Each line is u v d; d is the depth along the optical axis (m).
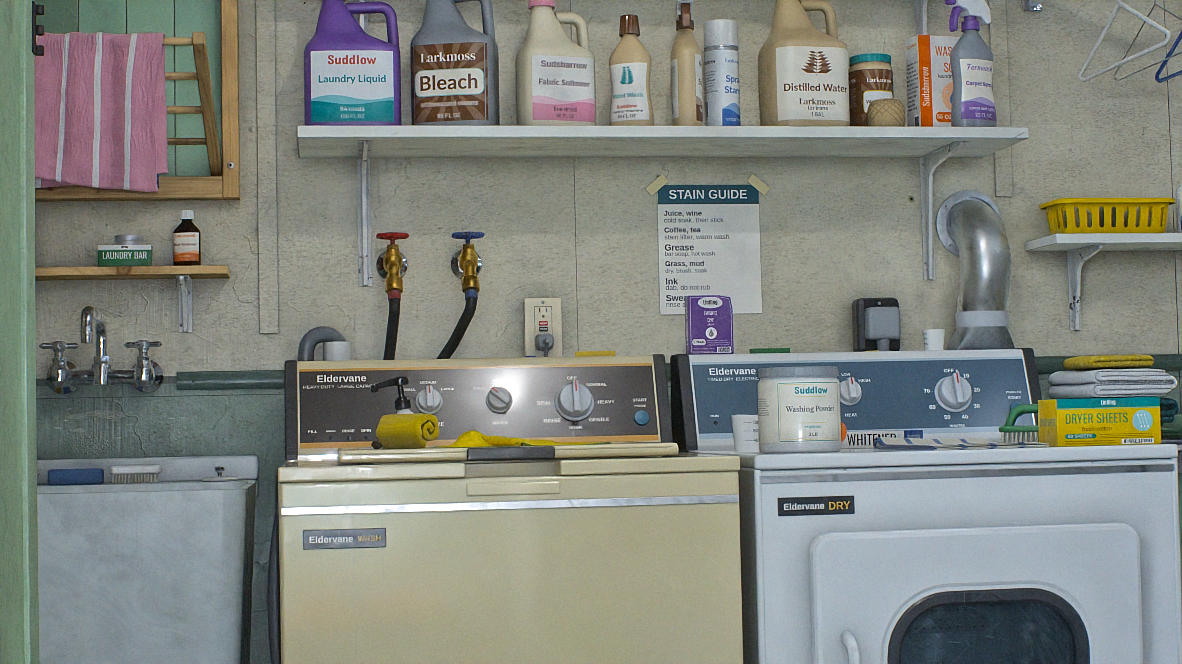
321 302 3.441
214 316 3.411
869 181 3.608
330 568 2.670
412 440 2.801
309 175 3.450
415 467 2.694
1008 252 3.519
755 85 3.585
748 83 3.583
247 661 3.129
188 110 3.180
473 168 3.496
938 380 3.424
